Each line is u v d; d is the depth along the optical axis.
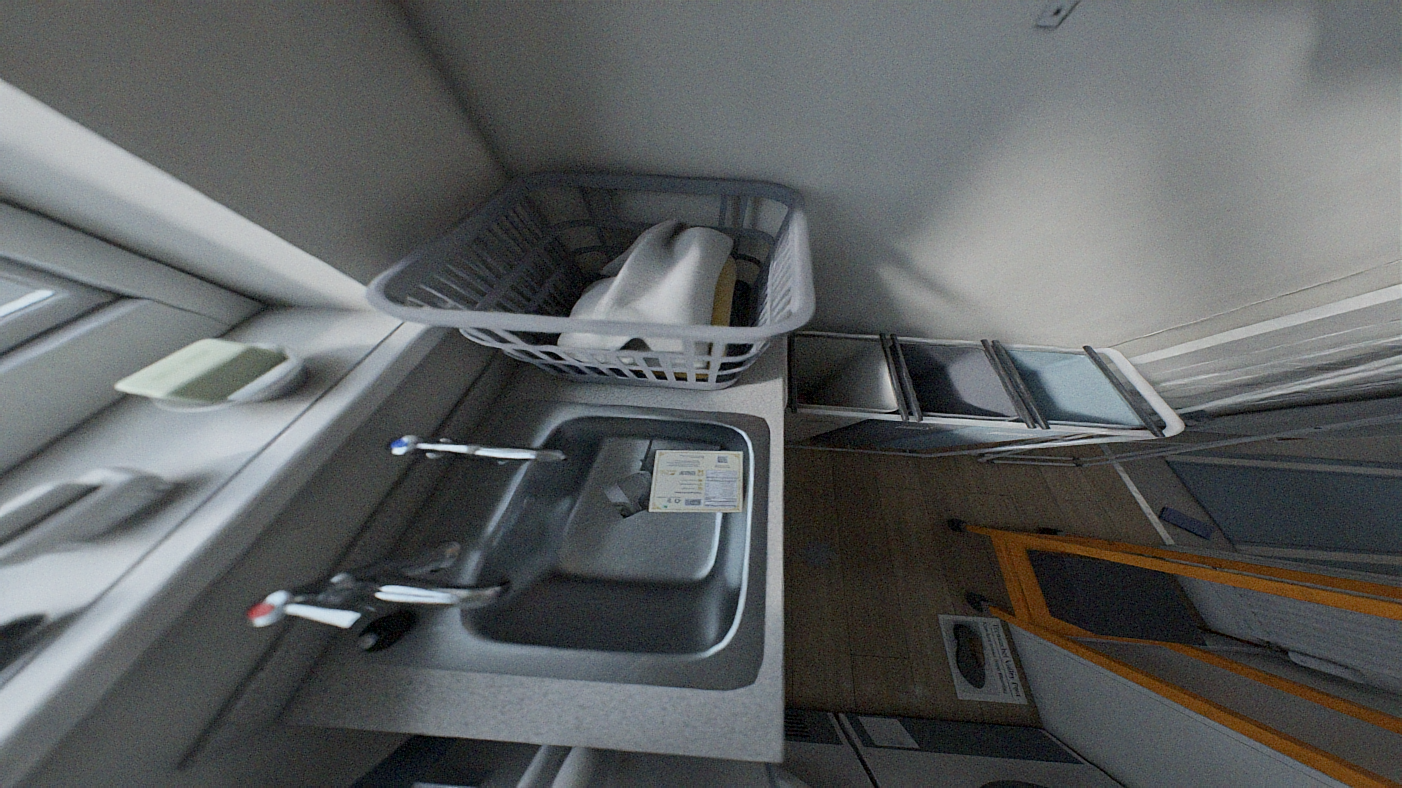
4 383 0.198
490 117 0.334
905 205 0.404
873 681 0.853
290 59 0.203
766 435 0.406
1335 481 1.242
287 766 0.265
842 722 0.777
